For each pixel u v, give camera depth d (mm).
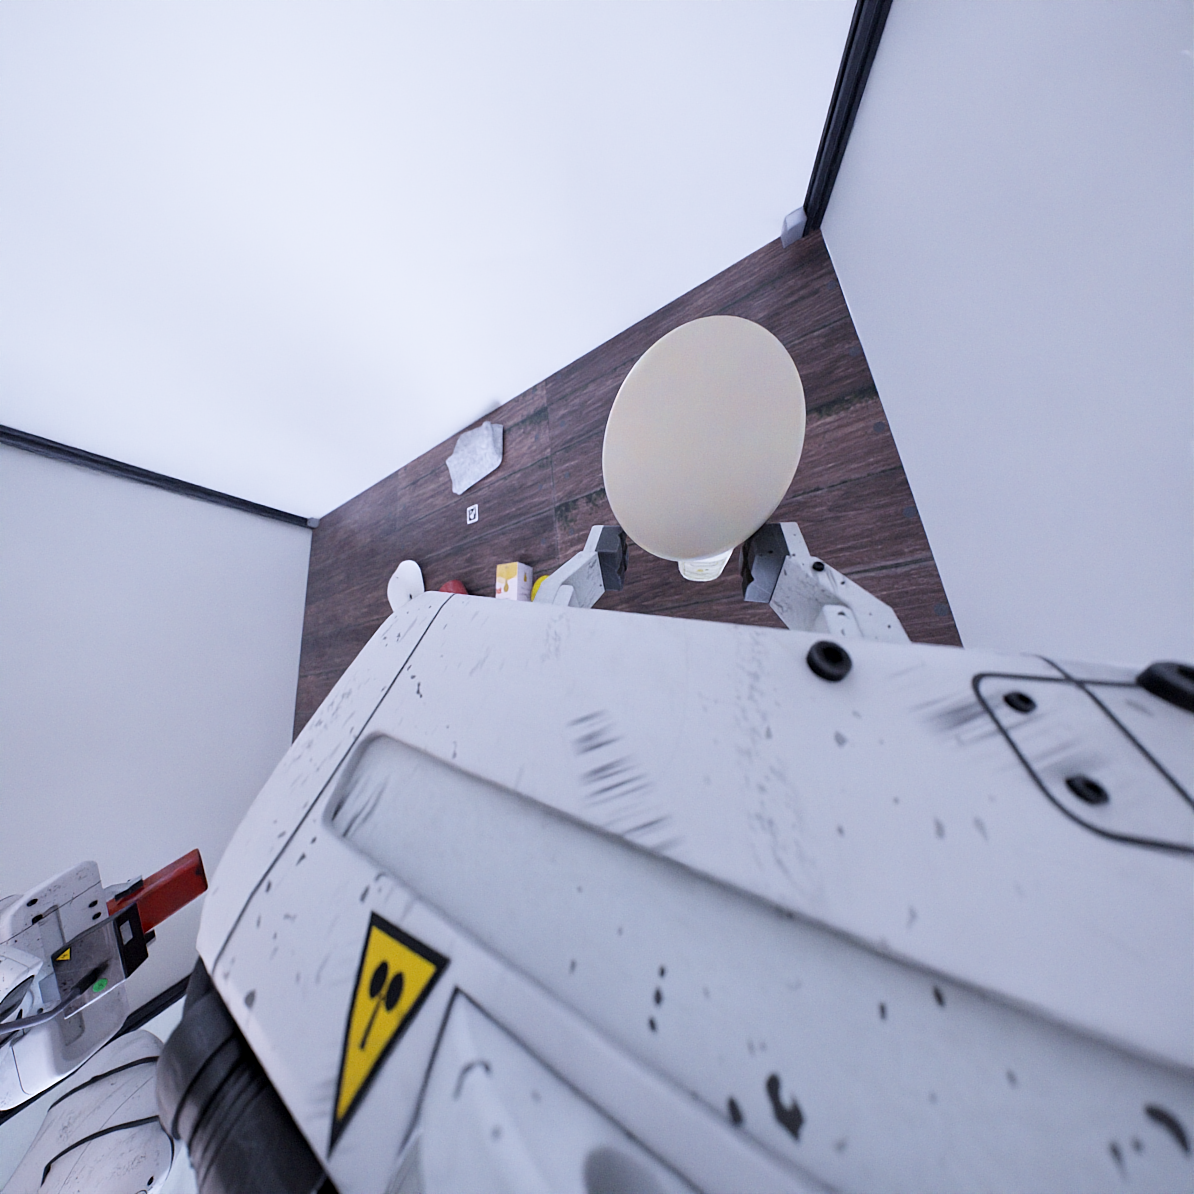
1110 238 182
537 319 561
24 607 593
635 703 50
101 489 702
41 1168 330
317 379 606
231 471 813
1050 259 211
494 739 52
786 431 77
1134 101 164
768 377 77
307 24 276
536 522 635
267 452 769
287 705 978
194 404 615
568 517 600
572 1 285
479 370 642
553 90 331
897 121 309
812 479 421
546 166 384
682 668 52
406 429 767
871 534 383
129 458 718
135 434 658
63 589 638
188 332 493
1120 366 187
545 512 628
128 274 415
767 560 79
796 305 463
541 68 317
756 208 452
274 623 978
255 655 923
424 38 292
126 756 681
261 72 294
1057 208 203
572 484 607
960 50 243
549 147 369
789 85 349
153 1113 366
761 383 78
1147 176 164
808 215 446
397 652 74
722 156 397
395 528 871
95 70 276
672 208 440
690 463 88
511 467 692
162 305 454
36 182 329
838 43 326
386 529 892
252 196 368
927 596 351
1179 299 161
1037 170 210
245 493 911
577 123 355
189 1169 1011
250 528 956
